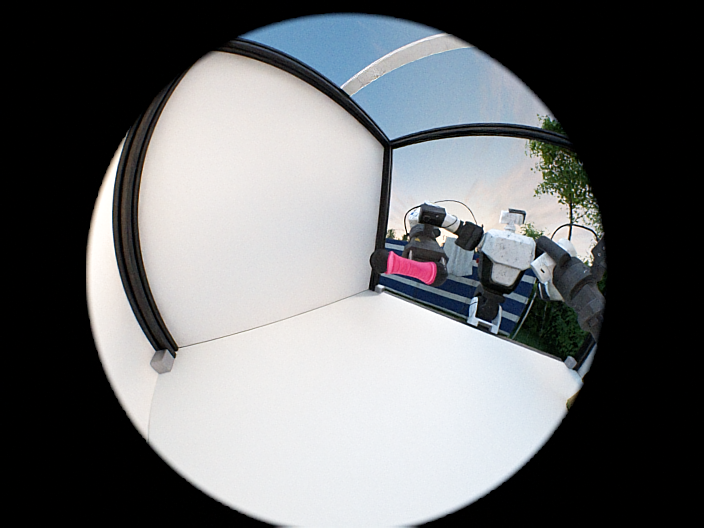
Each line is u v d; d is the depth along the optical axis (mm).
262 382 117
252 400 89
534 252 201
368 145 287
